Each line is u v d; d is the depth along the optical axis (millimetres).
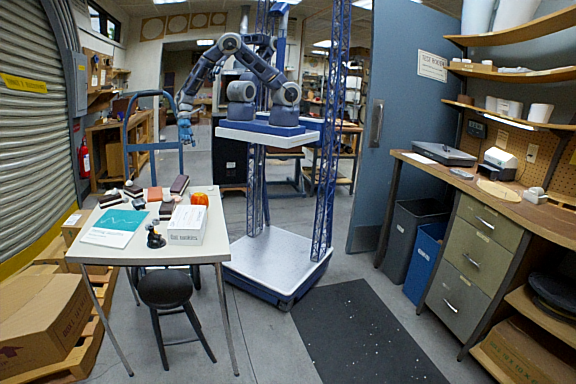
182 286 1067
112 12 2877
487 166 1368
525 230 838
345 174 4292
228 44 1019
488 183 1190
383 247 1975
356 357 1253
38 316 819
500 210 958
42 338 781
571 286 843
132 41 3805
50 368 826
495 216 1006
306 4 3844
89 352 925
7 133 1384
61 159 2000
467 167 1531
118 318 1266
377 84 1746
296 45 4799
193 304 1545
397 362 1193
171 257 772
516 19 1092
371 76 1719
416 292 1626
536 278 871
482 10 1253
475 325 1047
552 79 1035
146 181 3428
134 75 4098
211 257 811
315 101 8373
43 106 1671
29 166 1537
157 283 1055
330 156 1527
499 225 980
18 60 1499
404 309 1608
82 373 868
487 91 1555
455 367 1087
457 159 1466
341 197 3382
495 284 969
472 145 1765
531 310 836
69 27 1959
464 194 1207
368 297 1729
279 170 4236
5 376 801
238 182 3119
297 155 3063
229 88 1358
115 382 891
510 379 894
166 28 3938
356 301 1691
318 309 1613
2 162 1353
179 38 4109
